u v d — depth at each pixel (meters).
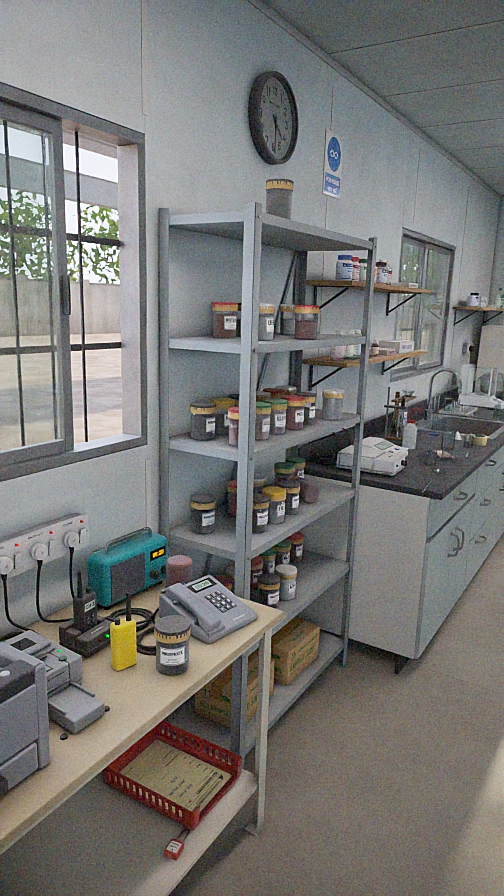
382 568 2.715
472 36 2.336
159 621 1.466
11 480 1.541
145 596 1.835
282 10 2.179
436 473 2.813
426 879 1.779
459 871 1.808
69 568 1.674
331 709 2.515
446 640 3.069
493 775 2.186
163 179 1.842
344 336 2.424
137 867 1.586
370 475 2.743
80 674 1.369
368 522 2.710
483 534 3.638
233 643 1.597
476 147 3.923
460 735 2.386
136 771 1.903
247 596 1.952
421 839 1.913
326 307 2.896
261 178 2.280
